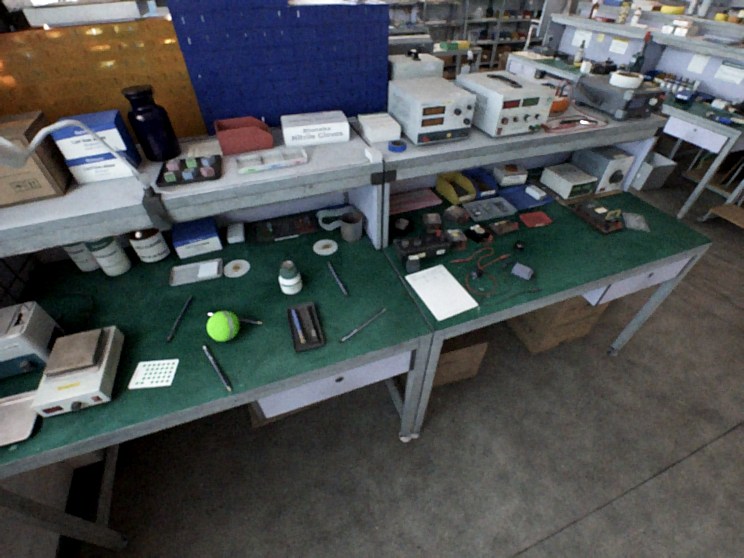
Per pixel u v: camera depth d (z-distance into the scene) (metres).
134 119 0.937
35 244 0.826
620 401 1.661
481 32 6.410
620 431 1.554
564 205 1.491
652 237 1.326
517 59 4.002
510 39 6.638
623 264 1.206
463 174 1.566
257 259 1.218
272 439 1.530
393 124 1.138
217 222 1.340
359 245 1.278
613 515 1.311
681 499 1.346
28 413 0.794
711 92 2.927
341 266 1.192
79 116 0.907
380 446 1.511
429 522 1.302
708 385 1.719
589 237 1.323
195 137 1.188
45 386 0.785
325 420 1.595
